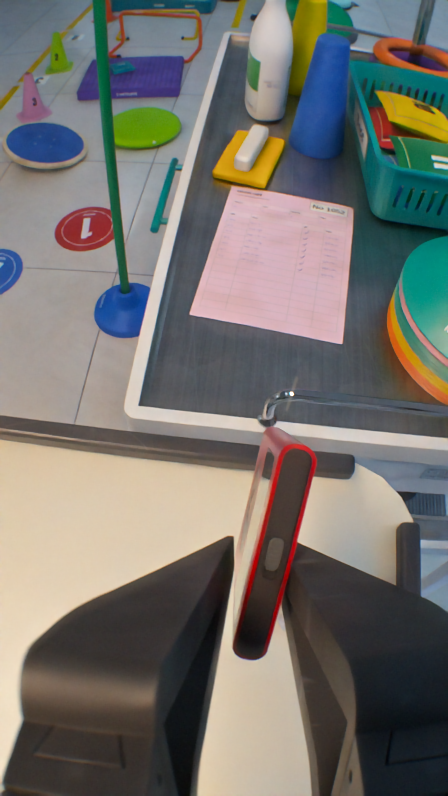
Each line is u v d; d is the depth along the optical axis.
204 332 0.534
